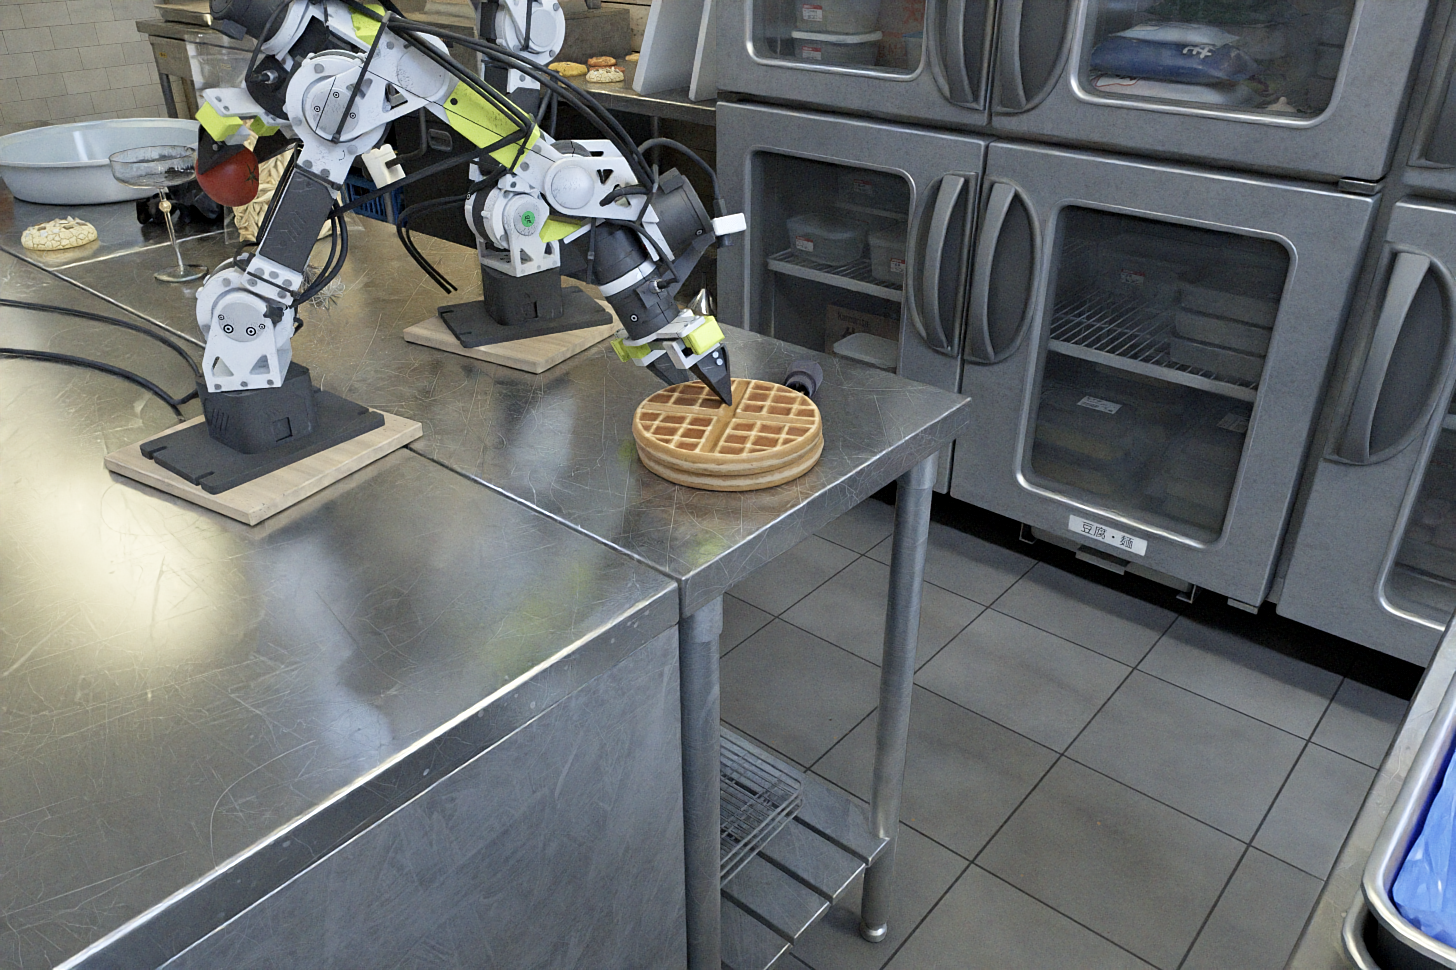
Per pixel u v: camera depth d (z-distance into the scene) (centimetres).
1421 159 152.4
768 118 223.4
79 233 164.3
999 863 162.6
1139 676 200.6
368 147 90.9
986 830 168.3
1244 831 167.9
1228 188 171.1
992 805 172.8
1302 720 190.0
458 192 330.3
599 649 80.0
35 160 200.7
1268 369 176.9
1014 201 194.8
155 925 58.2
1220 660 204.6
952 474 226.1
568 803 83.1
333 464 99.2
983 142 195.2
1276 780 177.4
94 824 63.3
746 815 140.2
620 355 111.4
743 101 230.7
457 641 78.4
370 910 70.4
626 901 94.0
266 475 97.4
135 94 542.0
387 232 169.9
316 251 161.3
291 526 92.4
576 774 82.8
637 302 101.3
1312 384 173.6
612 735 84.7
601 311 132.1
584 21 326.2
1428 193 159.8
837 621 215.9
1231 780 177.4
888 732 132.5
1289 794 174.6
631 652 83.2
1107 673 201.4
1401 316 157.3
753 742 185.7
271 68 102.6
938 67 194.5
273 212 98.2
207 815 63.8
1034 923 153.3
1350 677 200.1
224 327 94.1
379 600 82.9
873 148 209.9
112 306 140.7
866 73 204.6
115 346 128.5
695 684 95.1
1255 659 204.8
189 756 68.2
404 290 145.7
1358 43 153.1
